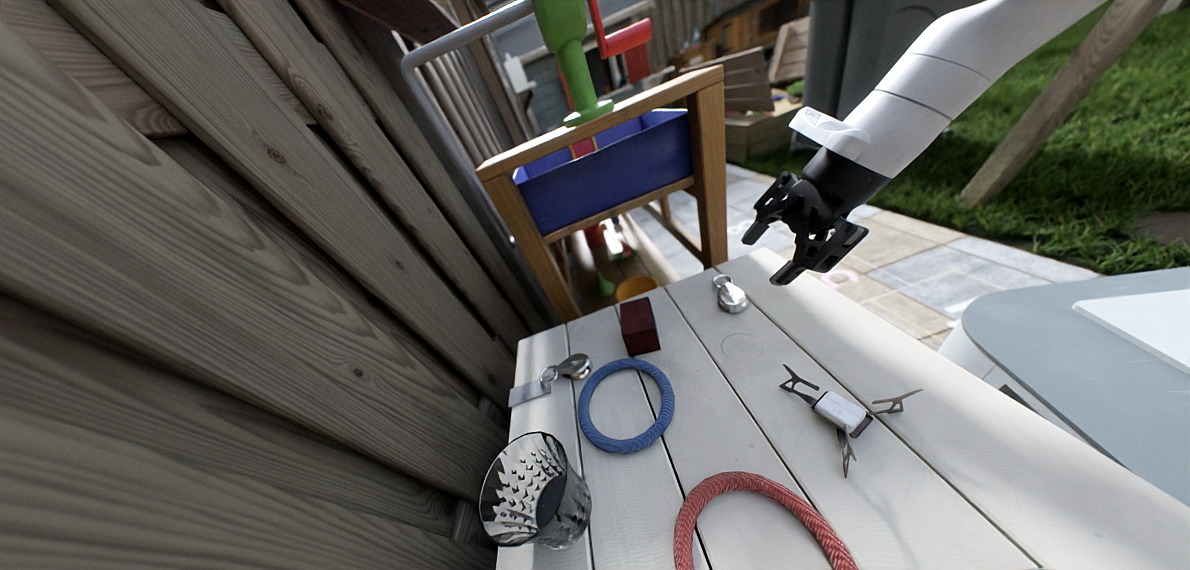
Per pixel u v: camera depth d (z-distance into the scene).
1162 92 1.173
